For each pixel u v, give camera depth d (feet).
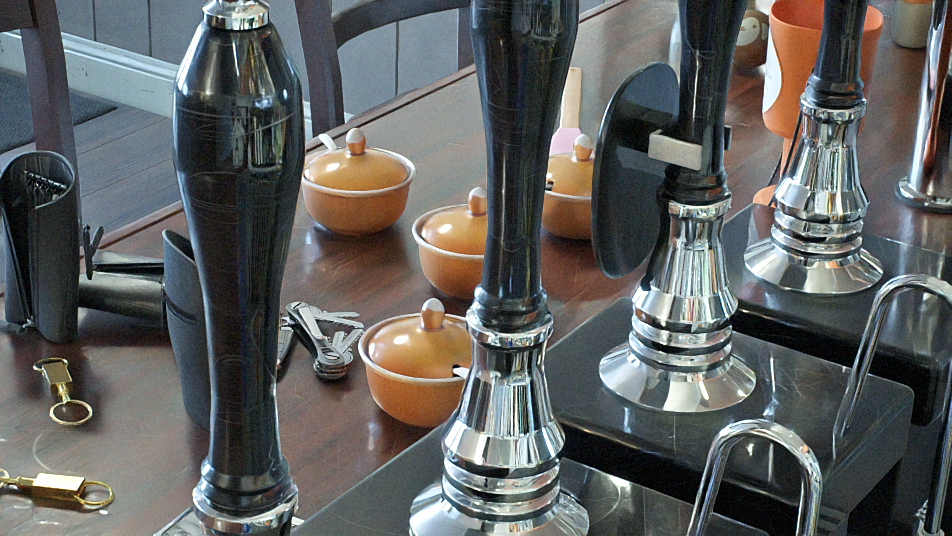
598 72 6.413
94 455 4.065
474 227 4.748
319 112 8.499
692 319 3.918
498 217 3.248
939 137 5.369
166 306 4.145
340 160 5.106
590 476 3.722
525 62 3.078
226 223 2.541
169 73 15.426
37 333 4.560
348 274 4.919
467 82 6.275
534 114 3.139
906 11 6.706
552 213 5.104
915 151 5.451
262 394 2.705
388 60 14.157
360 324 4.587
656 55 6.596
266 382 2.701
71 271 4.445
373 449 4.131
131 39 15.607
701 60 3.737
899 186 5.525
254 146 2.488
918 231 5.306
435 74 13.954
